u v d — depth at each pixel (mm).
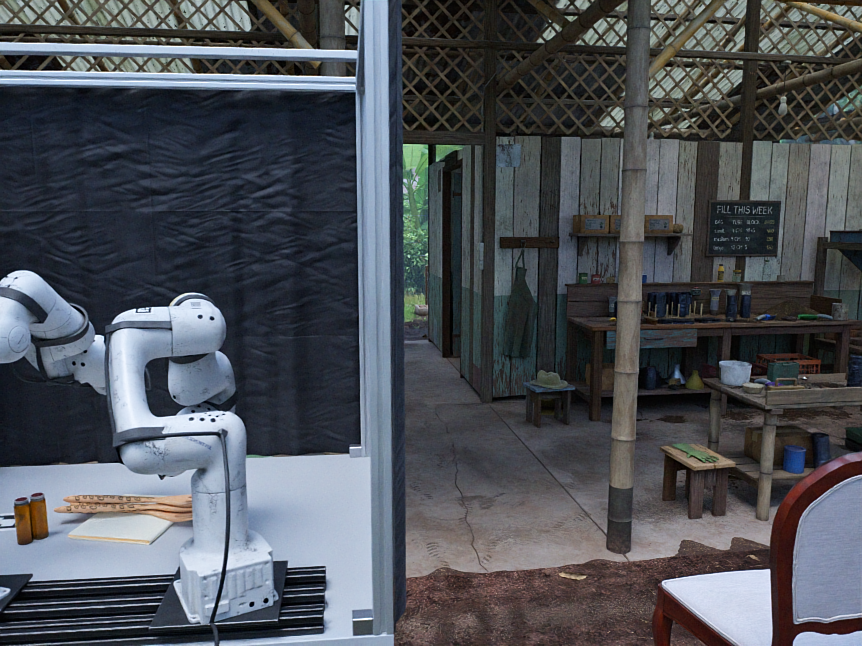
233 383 1287
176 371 1192
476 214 5885
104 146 1621
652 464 4340
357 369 1762
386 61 885
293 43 2665
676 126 5738
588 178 5668
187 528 1353
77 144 1613
